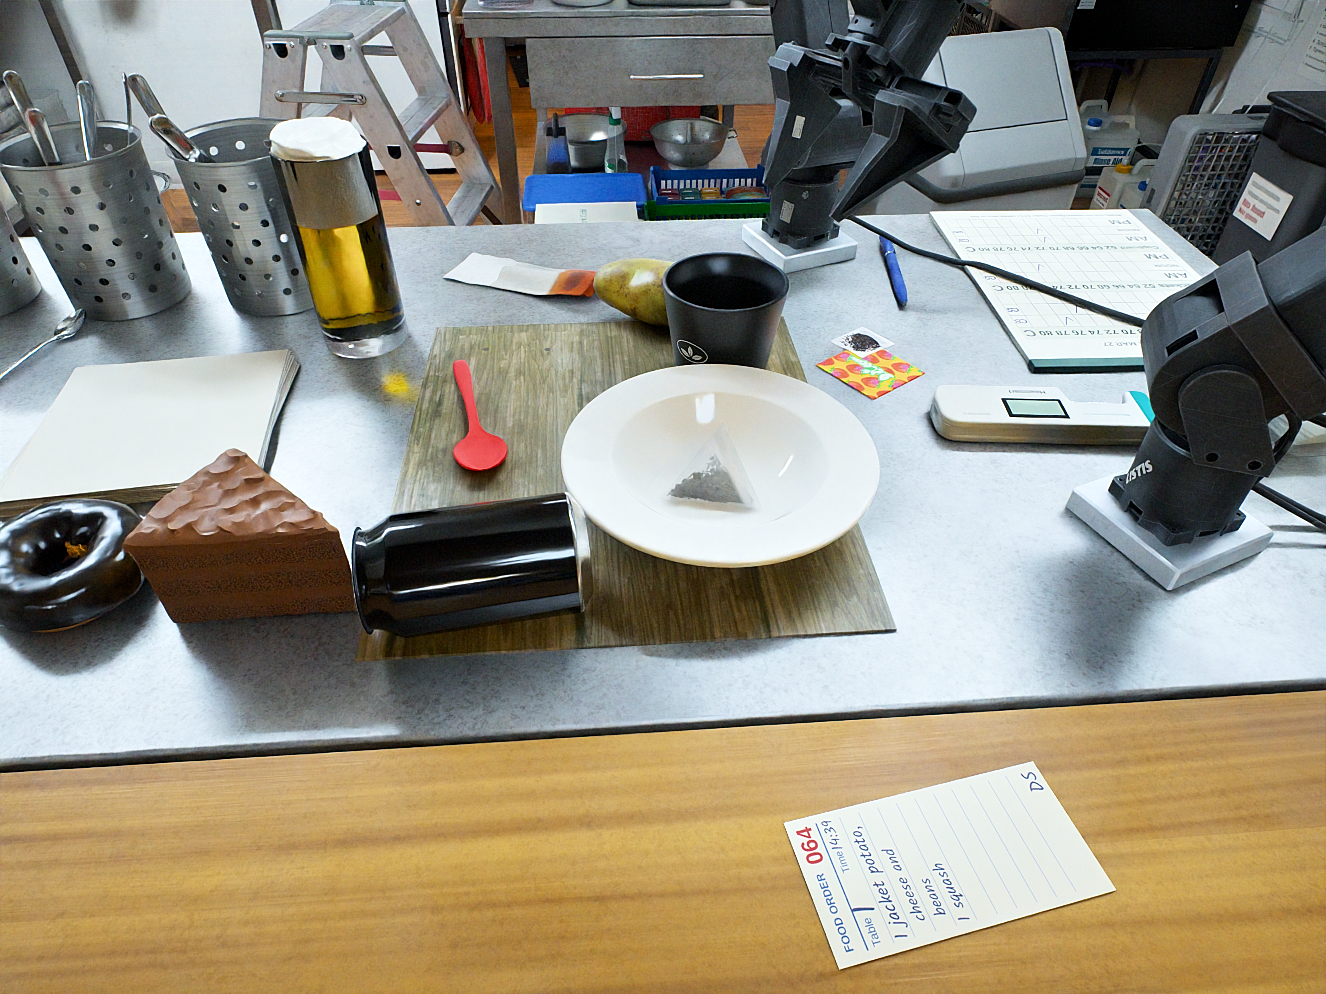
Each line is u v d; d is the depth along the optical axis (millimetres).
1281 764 408
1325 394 410
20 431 599
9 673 443
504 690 437
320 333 702
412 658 452
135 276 773
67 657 451
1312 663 454
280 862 369
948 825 383
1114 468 577
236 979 334
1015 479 567
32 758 407
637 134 2865
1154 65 3267
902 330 713
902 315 732
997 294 751
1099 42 2741
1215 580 499
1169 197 2455
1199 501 478
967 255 809
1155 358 448
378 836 378
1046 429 587
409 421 611
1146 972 338
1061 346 686
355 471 569
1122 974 338
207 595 454
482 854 372
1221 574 503
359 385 646
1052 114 1697
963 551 516
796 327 715
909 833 380
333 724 421
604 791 395
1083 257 807
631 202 2195
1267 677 447
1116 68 3279
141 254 722
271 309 717
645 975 336
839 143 715
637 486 522
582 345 687
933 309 740
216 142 705
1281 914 355
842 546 515
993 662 453
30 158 686
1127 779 402
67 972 335
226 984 333
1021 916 353
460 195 2456
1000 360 678
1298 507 529
